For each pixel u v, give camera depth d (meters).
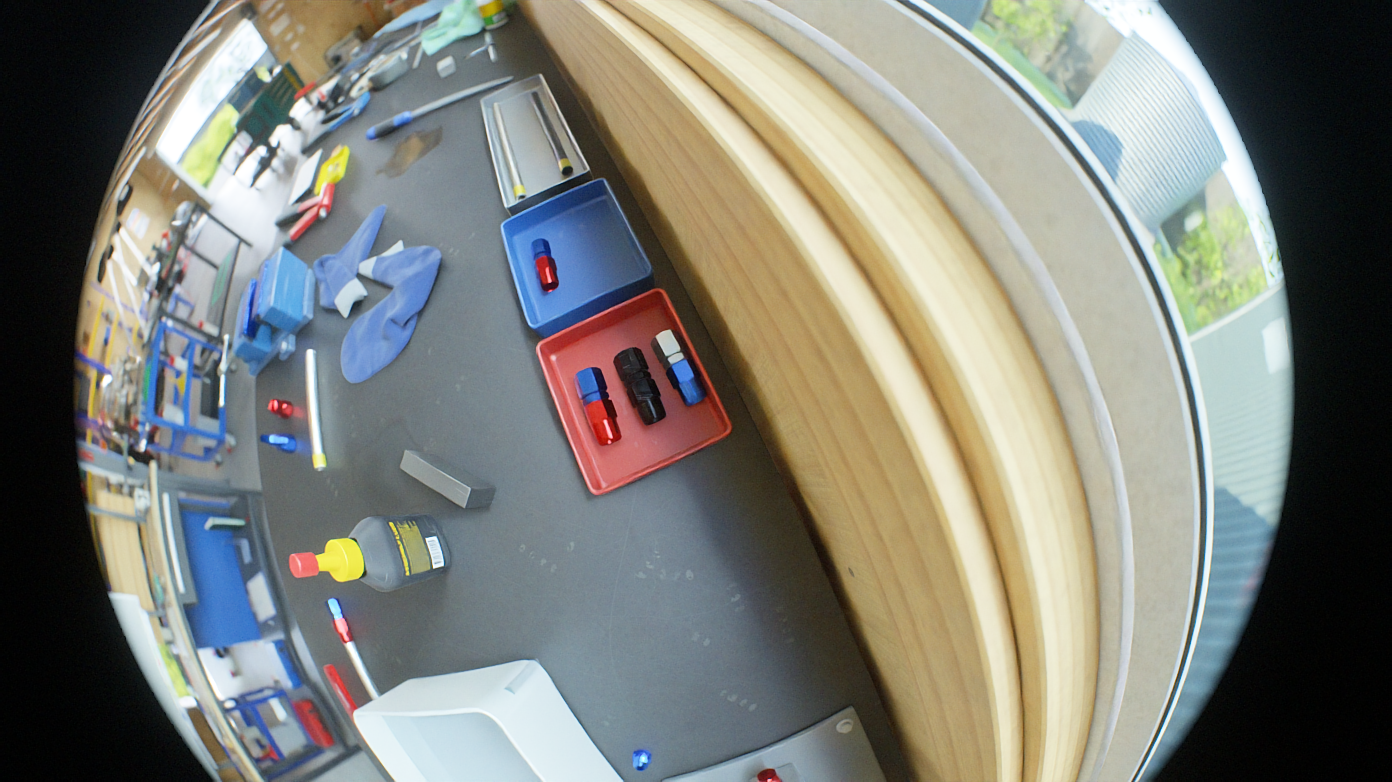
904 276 0.096
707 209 0.175
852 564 0.248
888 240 0.097
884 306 0.107
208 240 1.894
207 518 0.765
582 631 0.276
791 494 0.348
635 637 0.275
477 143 0.411
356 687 0.242
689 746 0.246
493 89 0.448
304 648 0.963
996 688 0.074
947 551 0.093
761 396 0.309
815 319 0.126
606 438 0.291
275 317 0.292
